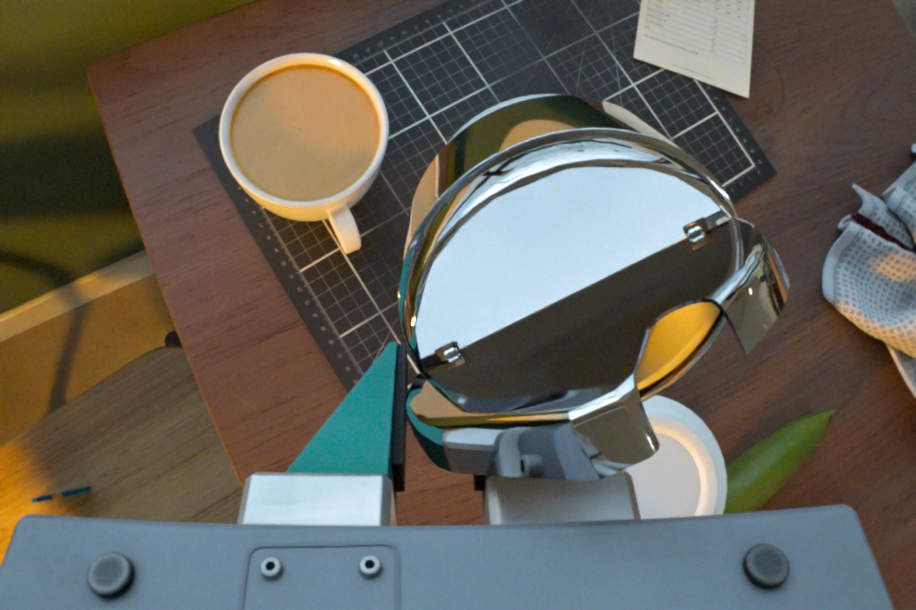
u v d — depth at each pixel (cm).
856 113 51.9
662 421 32.4
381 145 37.2
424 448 11.3
